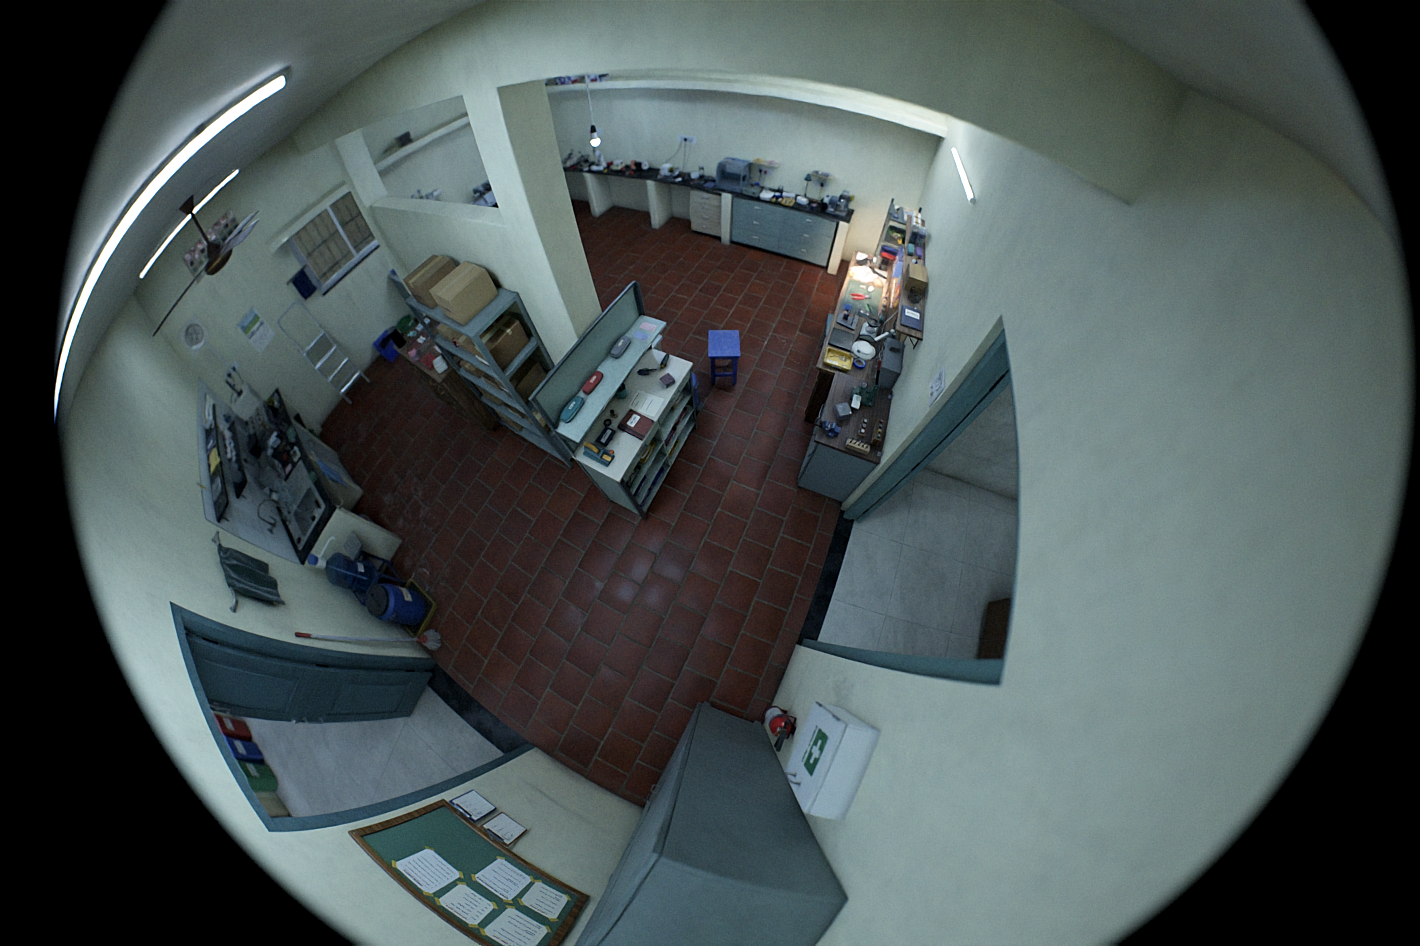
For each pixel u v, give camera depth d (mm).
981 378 1237
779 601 2351
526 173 1124
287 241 1940
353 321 3082
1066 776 180
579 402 1841
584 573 2394
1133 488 352
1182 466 265
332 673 860
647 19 587
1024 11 321
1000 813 219
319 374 2744
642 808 1348
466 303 1614
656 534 2627
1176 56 151
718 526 2692
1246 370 175
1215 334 237
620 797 1387
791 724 1346
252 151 750
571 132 4873
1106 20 217
